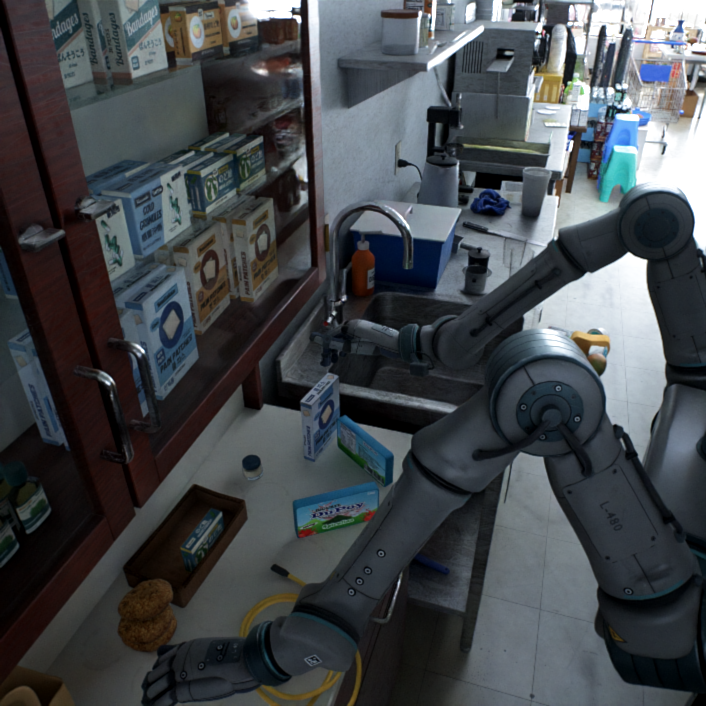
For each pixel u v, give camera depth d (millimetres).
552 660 1816
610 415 2768
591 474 516
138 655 897
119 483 636
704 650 539
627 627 551
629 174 4901
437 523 559
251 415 1359
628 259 4136
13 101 433
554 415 482
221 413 1277
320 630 606
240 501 1093
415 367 930
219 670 648
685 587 545
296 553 1051
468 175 4372
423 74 2544
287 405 1679
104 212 514
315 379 1472
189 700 638
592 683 1756
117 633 926
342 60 1594
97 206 515
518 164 2913
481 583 1646
